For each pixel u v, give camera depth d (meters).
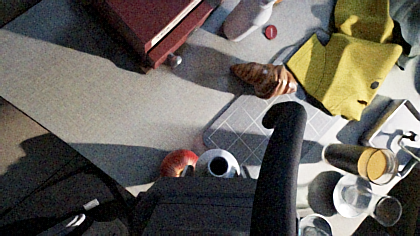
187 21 0.331
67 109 0.371
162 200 0.146
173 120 0.421
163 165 0.370
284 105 0.053
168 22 0.281
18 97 0.353
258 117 0.470
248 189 0.154
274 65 0.434
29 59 0.352
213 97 0.440
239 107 0.455
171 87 0.414
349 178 0.545
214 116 0.444
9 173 0.990
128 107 0.395
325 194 0.544
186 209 0.136
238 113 0.455
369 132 0.544
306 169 0.522
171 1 0.280
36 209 0.879
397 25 0.545
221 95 0.444
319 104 0.511
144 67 0.385
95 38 0.372
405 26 0.548
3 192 0.992
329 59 0.492
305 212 0.532
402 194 1.673
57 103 0.366
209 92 0.436
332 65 0.490
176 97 0.418
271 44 0.465
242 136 0.463
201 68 0.427
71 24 0.362
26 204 0.869
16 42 0.347
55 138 1.019
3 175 0.986
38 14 0.351
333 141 0.536
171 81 0.413
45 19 0.353
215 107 0.443
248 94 0.458
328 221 0.553
